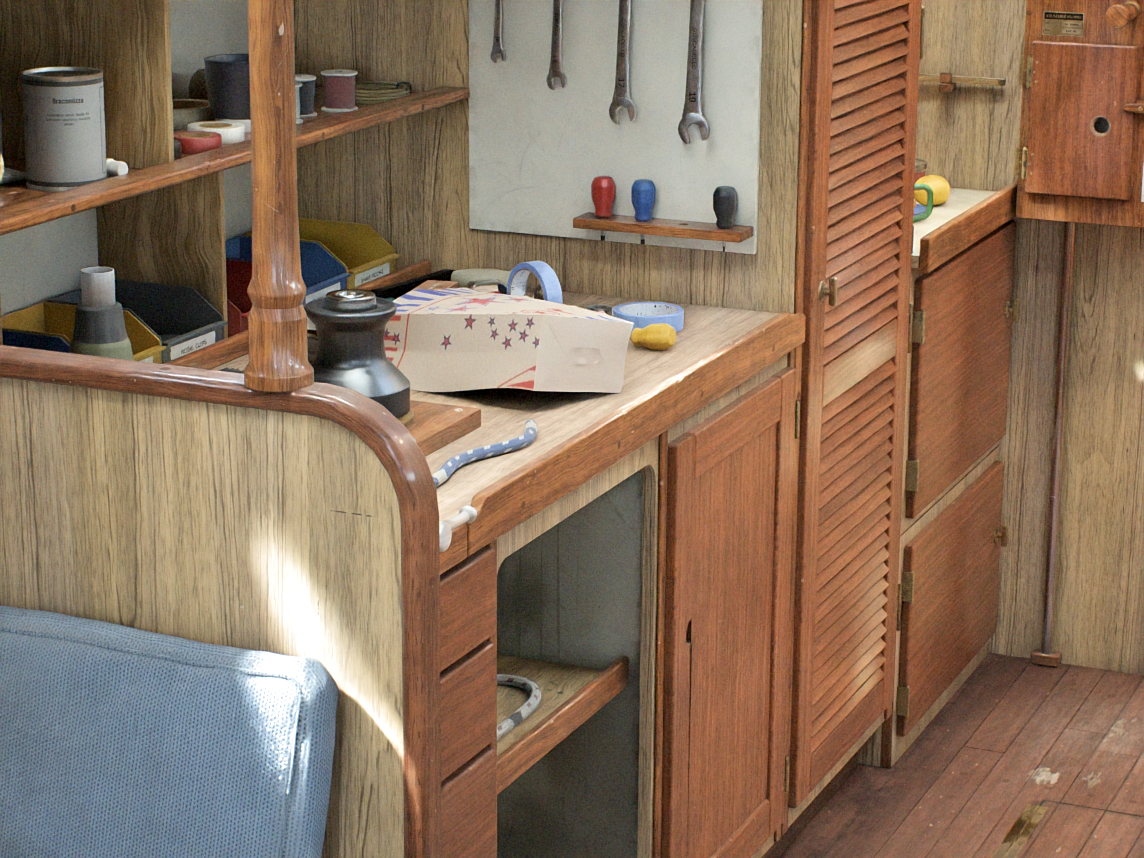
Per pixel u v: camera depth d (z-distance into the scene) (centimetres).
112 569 243.0
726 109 366.2
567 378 319.0
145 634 237.9
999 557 489.3
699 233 366.4
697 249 373.9
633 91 371.1
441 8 380.9
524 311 325.5
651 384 331.4
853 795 432.1
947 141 478.0
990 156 475.5
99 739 235.7
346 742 237.3
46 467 243.3
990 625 488.7
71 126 303.2
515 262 385.6
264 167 225.8
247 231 390.2
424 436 298.8
